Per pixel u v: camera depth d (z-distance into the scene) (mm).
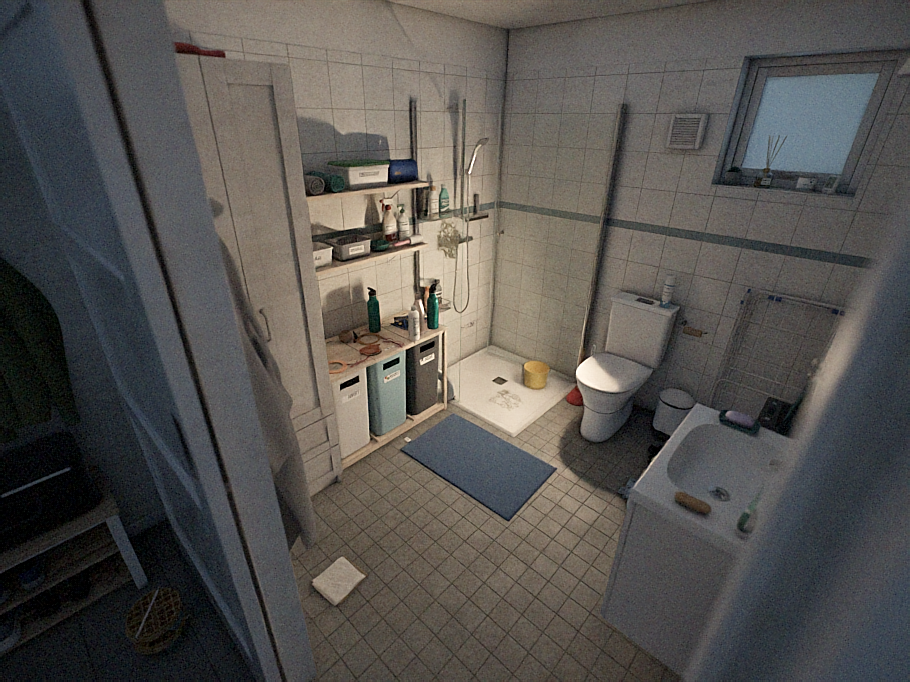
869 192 1975
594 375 2630
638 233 2728
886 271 160
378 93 2333
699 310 2627
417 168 2471
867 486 184
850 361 175
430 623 1755
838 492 192
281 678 1540
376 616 1777
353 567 1961
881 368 169
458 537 2117
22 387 1494
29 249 1533
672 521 1223
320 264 2175
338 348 2480
